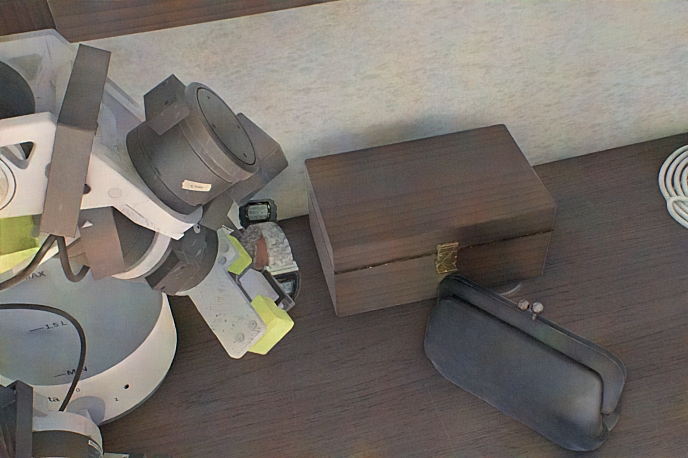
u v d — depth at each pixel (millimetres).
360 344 835
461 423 764
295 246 941
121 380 744
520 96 972
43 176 370
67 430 587
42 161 364
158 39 793
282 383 803
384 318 859
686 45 990
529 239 847
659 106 1049
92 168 373
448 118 964
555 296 873
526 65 942
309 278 904
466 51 904
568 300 869
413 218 817
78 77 387
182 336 851
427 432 758
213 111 416
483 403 779
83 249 415
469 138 907
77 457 577
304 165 893
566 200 982
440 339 761
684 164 1015
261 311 483
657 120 1066
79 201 376
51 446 572
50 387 718
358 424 767
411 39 873
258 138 488
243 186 437
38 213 383
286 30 824
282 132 910
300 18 819
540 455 738
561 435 725
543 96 982
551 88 977
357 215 823
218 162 401
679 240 927
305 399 789
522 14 891
